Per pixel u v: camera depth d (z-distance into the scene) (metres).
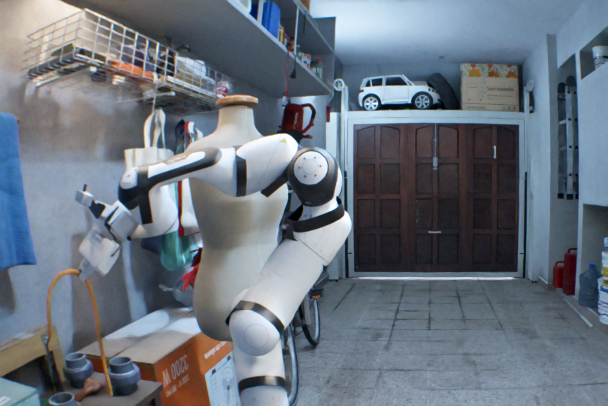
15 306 0.994
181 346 1.458
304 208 0.961
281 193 1.333
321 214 0.934
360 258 6.022
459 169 5.829
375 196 5.887
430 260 6.020
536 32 4.821
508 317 4.222
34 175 1.072
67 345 1.262
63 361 1.138
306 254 0.936
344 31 4.854
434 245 5.979
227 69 2.539
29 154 1.032
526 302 4.773
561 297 4.973
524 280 5.922
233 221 1.232
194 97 1.724
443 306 4.634
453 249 5.997
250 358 0.968
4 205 0.853
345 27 4.715
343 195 5.849
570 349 3.324
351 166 5.818
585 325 3.915
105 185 1.508
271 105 3.509
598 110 3.730
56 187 1.200
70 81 1.170
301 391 2.608
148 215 0.893
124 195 0.835
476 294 5.153
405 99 5.761
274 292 0.906
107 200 1.530
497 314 4.328
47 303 0.792
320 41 3.185
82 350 1.287
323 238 0.946
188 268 2.279
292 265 0.929
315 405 2.437
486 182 5.863
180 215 1.753
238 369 0.953
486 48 5.598
